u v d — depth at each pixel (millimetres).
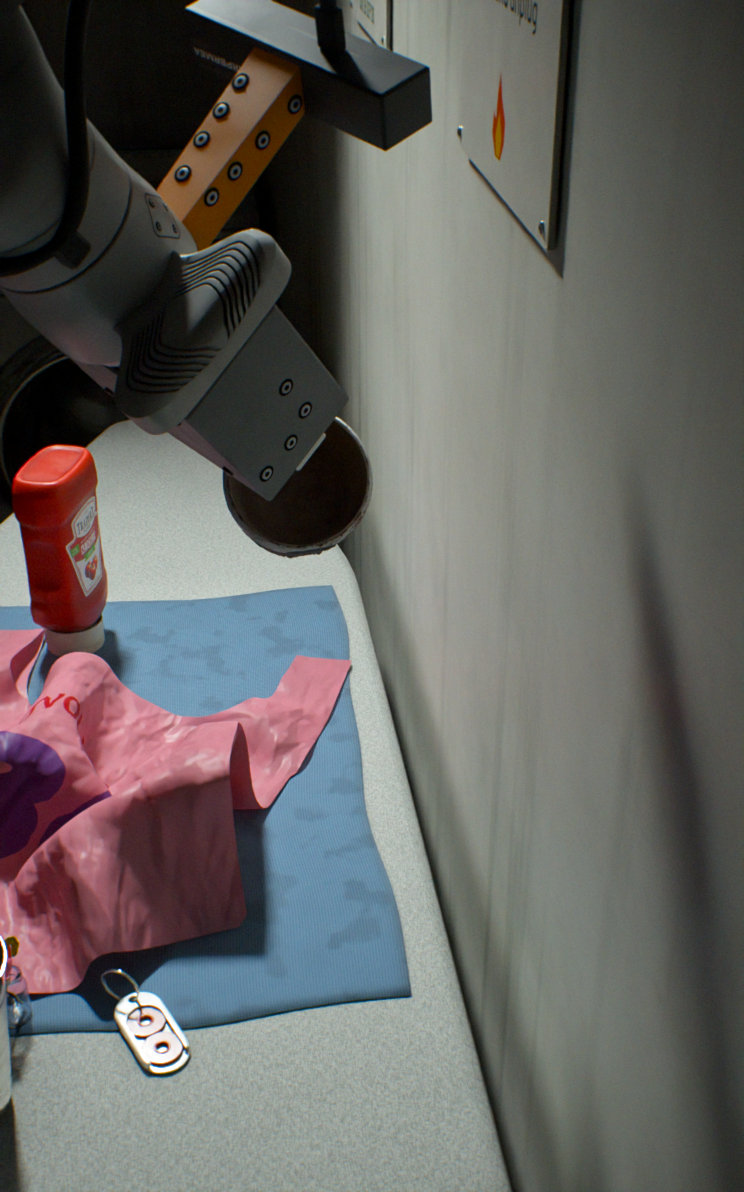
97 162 523
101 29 2801
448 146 846
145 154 2825
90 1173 739
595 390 571
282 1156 747
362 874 936
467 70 750
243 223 2453
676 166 459
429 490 1008
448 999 843
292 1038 817
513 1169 869
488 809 868
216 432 598
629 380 525
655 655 517
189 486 1451
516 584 743
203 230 603
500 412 753
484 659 847
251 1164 743
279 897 918
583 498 600
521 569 729
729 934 460
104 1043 815
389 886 926
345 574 1290
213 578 1285
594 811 618
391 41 1038
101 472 1481
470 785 925
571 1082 698
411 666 1165
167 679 1140
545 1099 762
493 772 843
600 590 584
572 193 584
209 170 594
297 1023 827
